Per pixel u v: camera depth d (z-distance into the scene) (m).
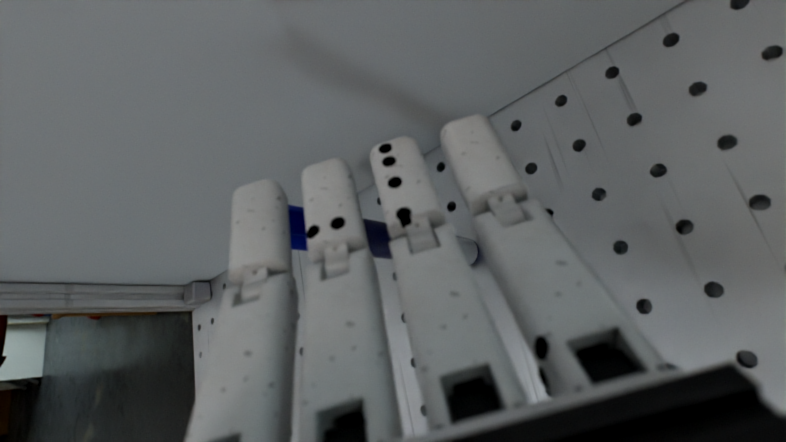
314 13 0.160
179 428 1.916
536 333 0.073
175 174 0.242
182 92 0.185
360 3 0.160
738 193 0.172
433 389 0.068
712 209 0.176
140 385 2.239
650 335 0.184
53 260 0.316
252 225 0.114
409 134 0.252
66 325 3.216
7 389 3.810
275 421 0.076
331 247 0.107
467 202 0.108
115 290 0.387
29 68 0.158
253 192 0.121
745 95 0.175
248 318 0.093
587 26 0.196
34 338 3.486
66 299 0.359
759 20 0.175
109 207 0.262
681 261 0.181
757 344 0.162
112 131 0.199
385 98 0.216
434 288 0.085
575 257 0.082
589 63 0.217
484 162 0.109
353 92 0.207
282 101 0.203
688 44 0.190
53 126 0.188
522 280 0.081
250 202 0.119
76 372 2.920
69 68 0.162
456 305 0.080
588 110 0.214
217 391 0.079
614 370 0.065
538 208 0.096
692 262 0.178
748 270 0.166
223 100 0.194
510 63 0.210
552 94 0.228
